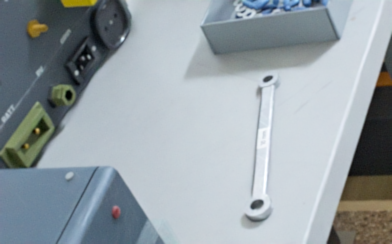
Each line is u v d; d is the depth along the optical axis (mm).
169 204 757
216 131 799
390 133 1518
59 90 872
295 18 819
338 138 737
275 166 741
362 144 1556
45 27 851
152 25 957
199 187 758
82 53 914
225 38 859
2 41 831
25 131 840
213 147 786
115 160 825
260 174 731
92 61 920
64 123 895
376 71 811
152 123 842
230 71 851
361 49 802
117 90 899
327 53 816
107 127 864
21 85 850
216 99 830
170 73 885
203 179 763
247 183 740
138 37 951
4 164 837
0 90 830
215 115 815
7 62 836
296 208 700
